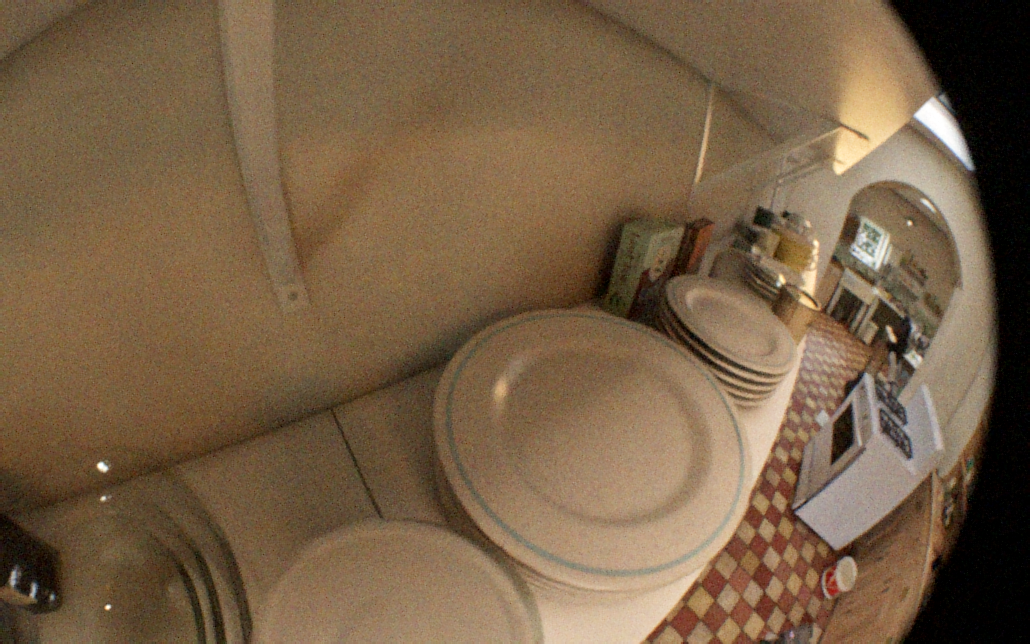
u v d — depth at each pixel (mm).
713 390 229
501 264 349
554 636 157
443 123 232
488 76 222
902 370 1582
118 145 128
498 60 217
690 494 168
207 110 150
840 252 2643
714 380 237
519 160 285
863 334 2295
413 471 278
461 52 201
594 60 251
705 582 1092
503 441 228
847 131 165
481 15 186
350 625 61
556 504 184
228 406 275
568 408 252
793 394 1975
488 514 174
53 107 85
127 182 144
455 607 66
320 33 153
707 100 378
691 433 214
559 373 284
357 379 338
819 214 1293
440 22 180
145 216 163
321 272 256
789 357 247
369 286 285
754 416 275
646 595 166
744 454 174
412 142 231
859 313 2314
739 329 316
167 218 172
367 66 181
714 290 372
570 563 144
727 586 1018
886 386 1095
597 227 400
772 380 242
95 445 211
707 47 203
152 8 88
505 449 221
